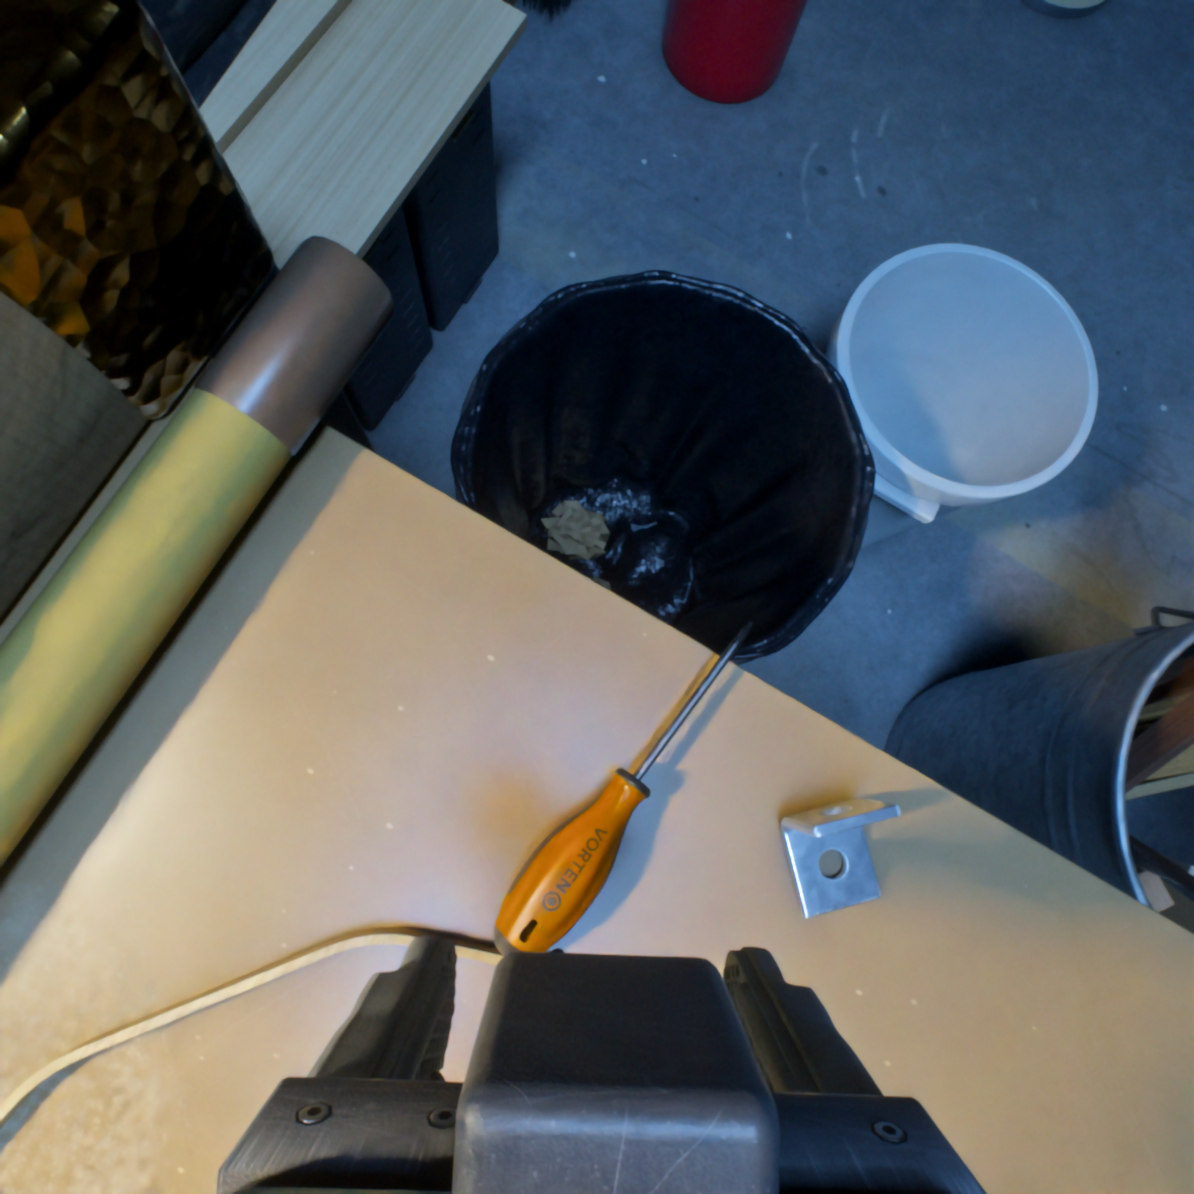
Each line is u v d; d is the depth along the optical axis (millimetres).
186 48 791
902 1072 339
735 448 1013
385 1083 106
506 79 1444
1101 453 1424
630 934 338
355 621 351
